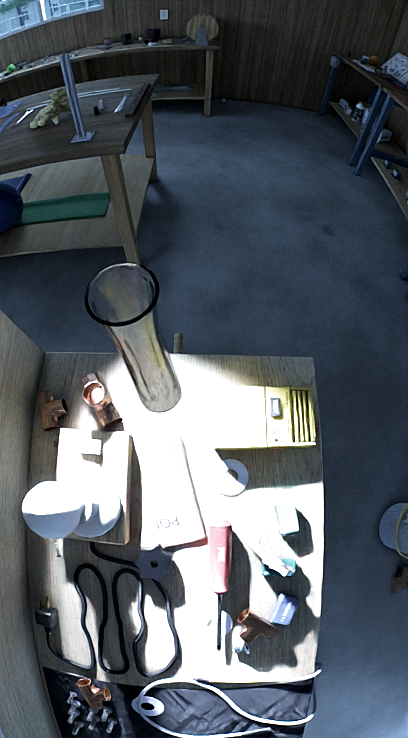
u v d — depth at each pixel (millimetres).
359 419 1347
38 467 381
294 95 2444
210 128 2239
